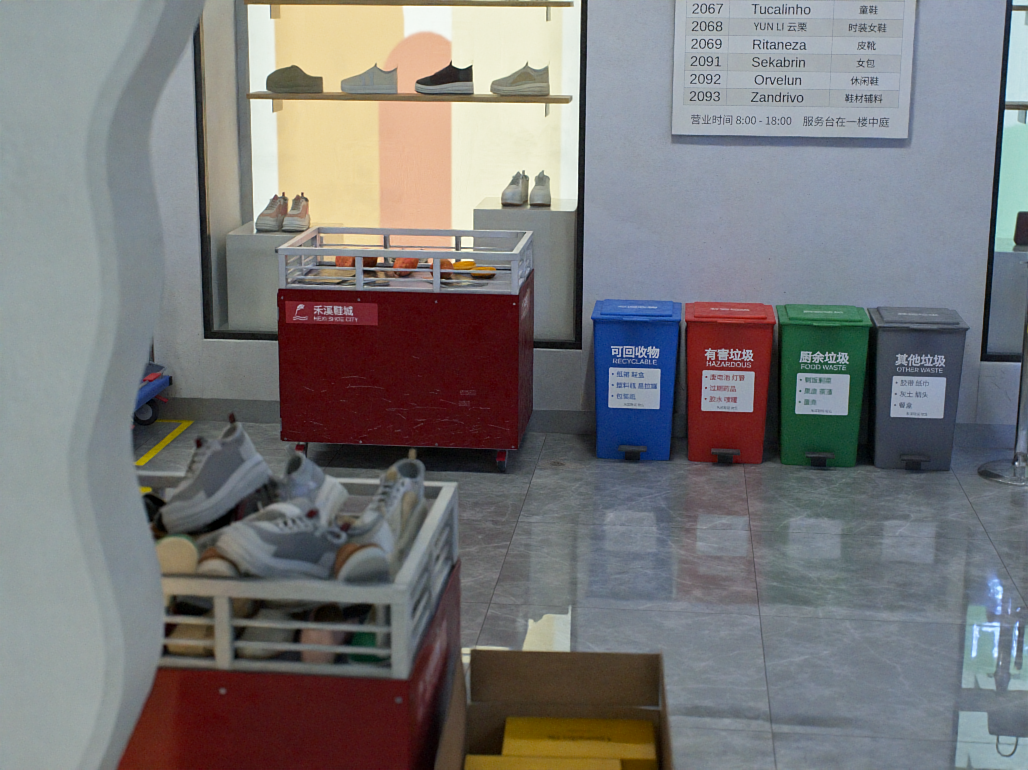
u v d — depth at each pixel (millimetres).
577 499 5999
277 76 7201
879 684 4404
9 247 2056
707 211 6638
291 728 2719
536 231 6950
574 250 6981
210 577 2696
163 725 2742
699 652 4610
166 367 6877
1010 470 6273
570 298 6999
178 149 6807
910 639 4715
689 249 6679
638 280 6729
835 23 6394
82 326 2069
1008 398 6680
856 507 5930
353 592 2660
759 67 6461
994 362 6670
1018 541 5572
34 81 2006
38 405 2099
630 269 6723
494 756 3065
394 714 2694
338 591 2662
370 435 6309
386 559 2672
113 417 2176
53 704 2192
